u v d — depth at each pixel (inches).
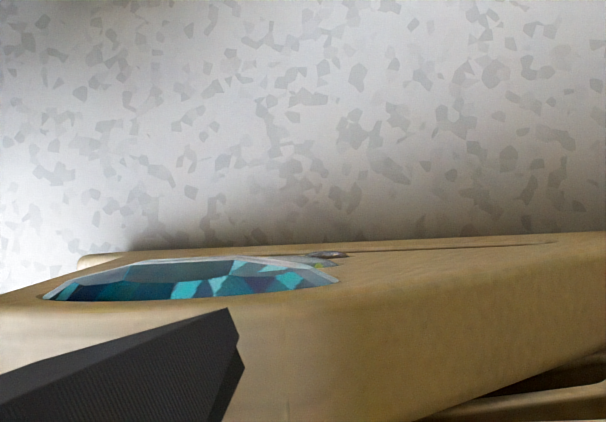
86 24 8.04
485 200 7.34
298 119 7.65
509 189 7.30
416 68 7.44
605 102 7.13
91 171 8.05
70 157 8.10
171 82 7.88
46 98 8.14
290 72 7.66
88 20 8.04
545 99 7.22
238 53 7.75
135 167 7.97
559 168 7.21
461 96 7.36
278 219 7.70
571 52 7.17
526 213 7.27
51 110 8.13
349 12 7.54
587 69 7.15
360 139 7.54
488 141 7.32
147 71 7.93
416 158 7.45
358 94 7.54
